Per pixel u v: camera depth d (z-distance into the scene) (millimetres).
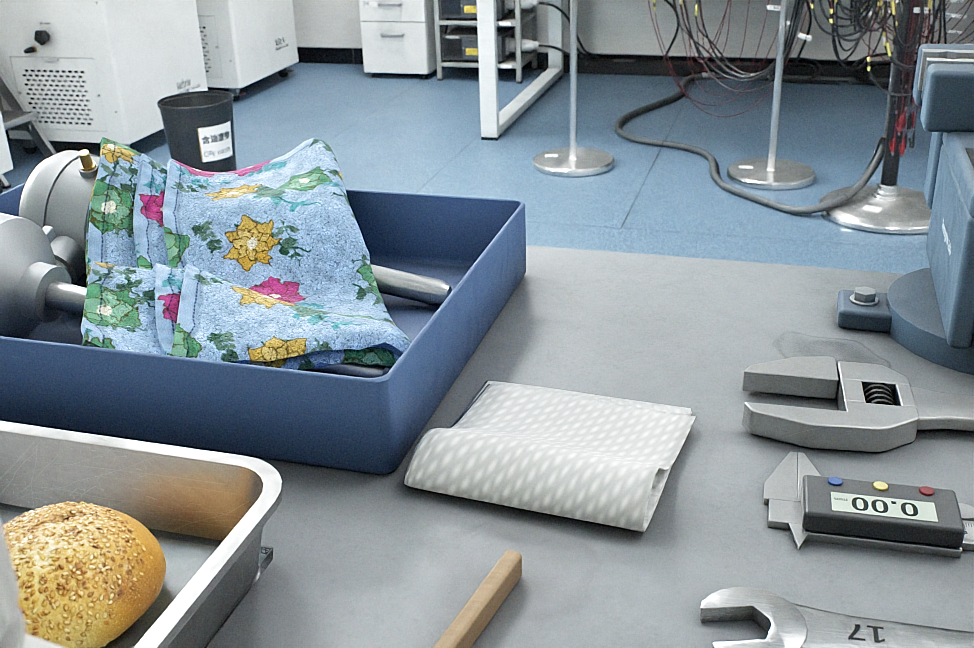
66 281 594
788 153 3881
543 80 4915
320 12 5586
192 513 429
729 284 663
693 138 4104
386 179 3745
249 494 416
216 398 484
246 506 419
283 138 4302
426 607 396
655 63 5120
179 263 622
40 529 377
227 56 4800
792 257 2957
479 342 592
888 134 3155
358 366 539
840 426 478
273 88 5168
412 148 4101
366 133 4329
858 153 3854
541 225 3260
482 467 453
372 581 411
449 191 3597
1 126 3624
